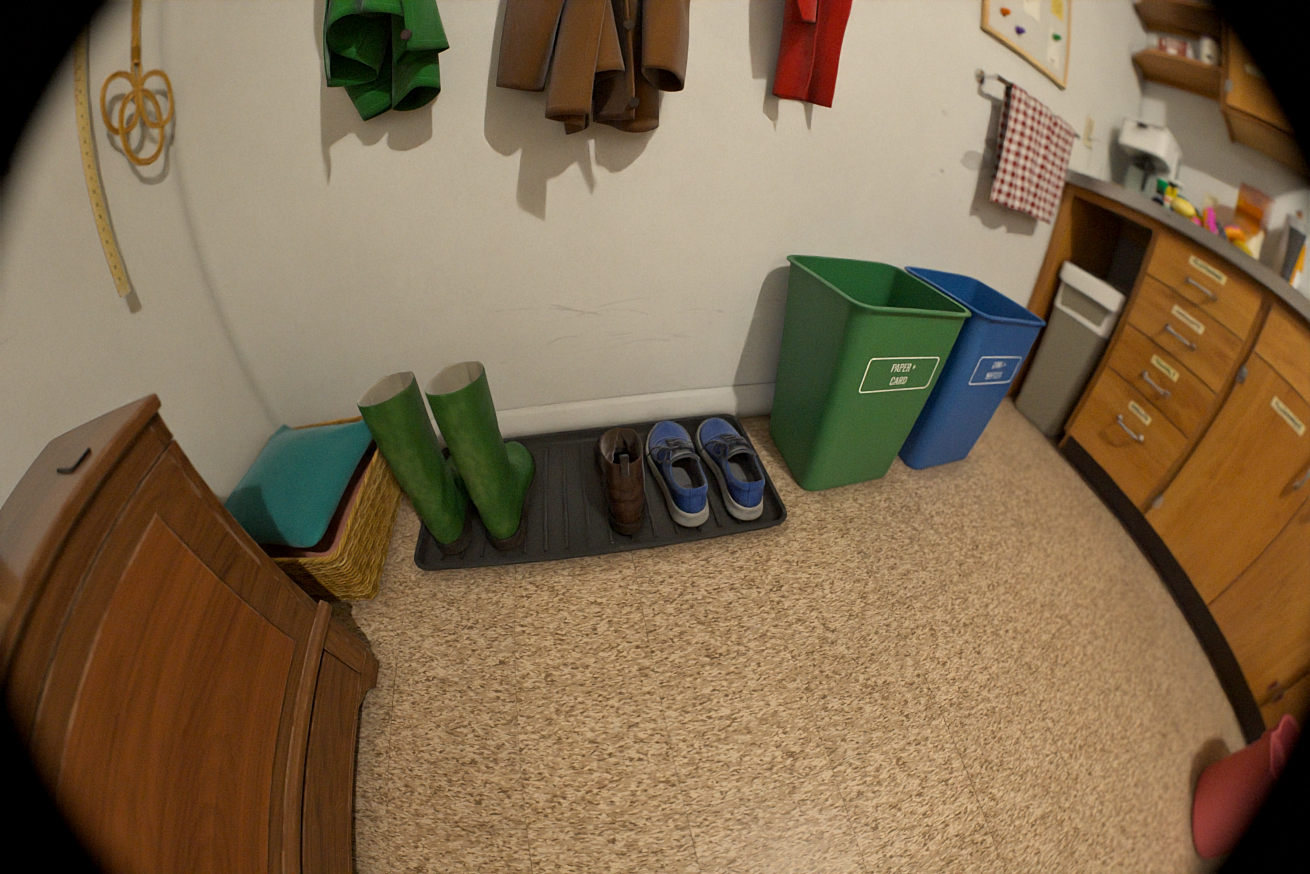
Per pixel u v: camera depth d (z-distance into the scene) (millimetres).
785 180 706
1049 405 1028
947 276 855
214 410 567
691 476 870
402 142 515
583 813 408
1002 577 673
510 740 484
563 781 444
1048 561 684
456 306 756
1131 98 431
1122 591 566
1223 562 320
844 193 735
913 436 908
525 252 719
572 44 375
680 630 645
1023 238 844
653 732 510
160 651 145
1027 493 860
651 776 457
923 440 878
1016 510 816
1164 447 550
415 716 488
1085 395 840
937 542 763
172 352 429
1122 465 703
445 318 766
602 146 614
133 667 108
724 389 1029
